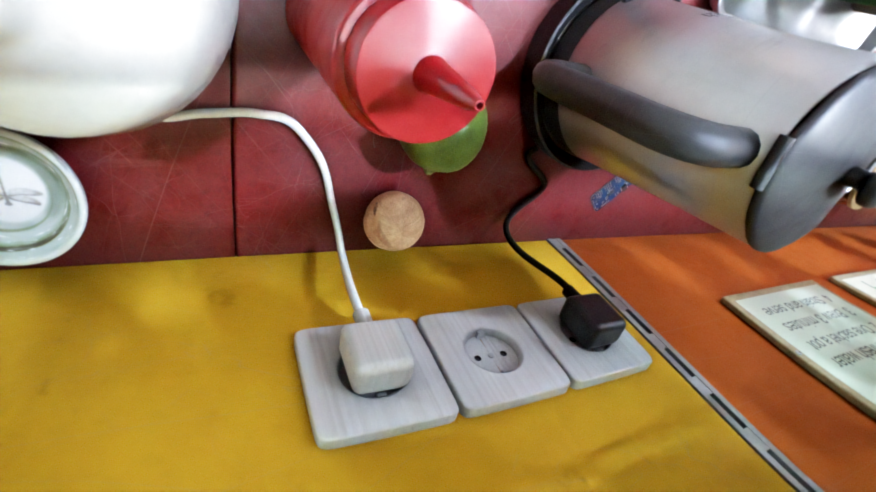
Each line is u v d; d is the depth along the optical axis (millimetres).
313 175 321
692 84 226
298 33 199
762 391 315
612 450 246
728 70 213
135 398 215
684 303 405
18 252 253
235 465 198
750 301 420
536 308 338
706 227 574
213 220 311
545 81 242
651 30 255
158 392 221
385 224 327
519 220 427
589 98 215
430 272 367
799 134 183
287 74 271
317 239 355
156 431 203
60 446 186
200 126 269
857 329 415
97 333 244
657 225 523
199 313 276
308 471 204
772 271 517
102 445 191
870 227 817
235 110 266
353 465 212
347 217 353
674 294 416
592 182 434
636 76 255
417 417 233
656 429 265
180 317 270
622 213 482
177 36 130
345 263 318
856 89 176
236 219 319
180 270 308
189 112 257
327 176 319
